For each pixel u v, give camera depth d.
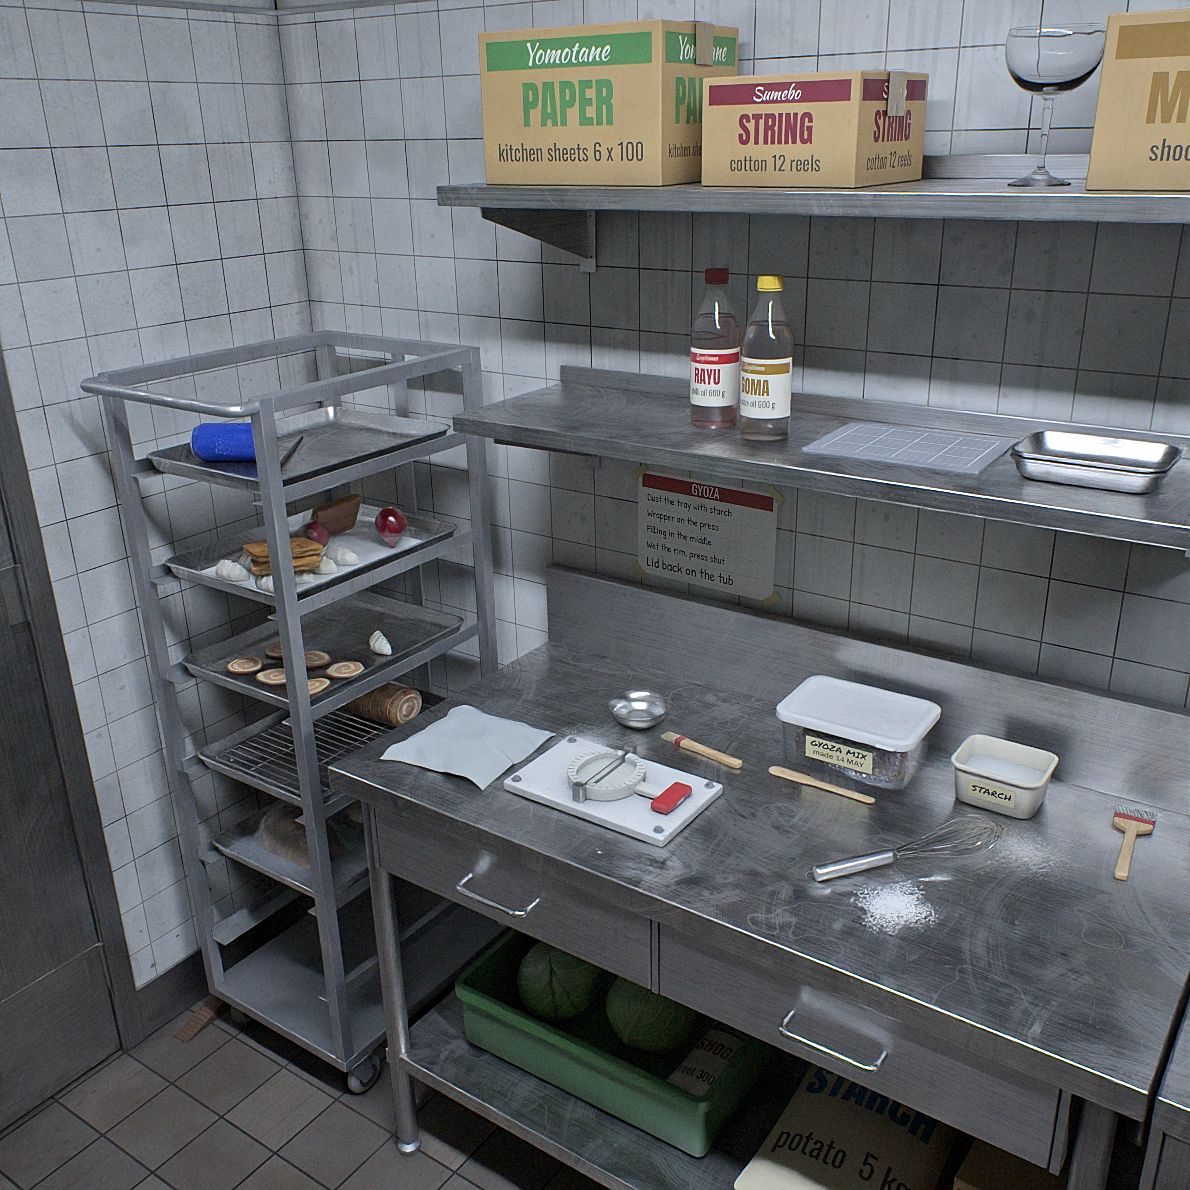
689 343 1.904
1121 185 1.242
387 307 2.263
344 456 2.047
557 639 2.244
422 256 2.172
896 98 1.445
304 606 1.886
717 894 1.504
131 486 1.977
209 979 2.364
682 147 1.585
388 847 1.824
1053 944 1.401
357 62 2.114
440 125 2.052
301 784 1.953
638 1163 1.814
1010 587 1.724
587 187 1.590
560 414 1.835
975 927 1.433
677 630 2.069
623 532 2.107
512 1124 1.901
